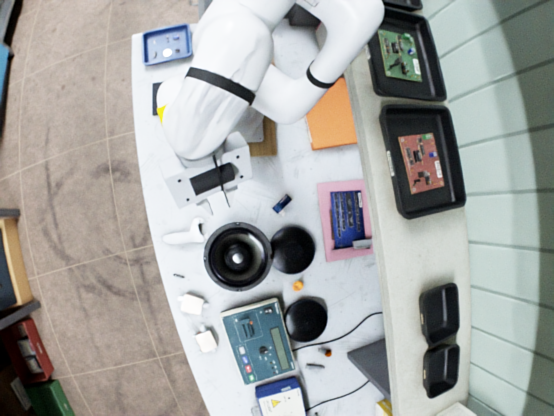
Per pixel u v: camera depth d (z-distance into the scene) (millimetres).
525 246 417
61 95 968
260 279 656
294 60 685
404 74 436
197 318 689
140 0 1012
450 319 528
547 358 397
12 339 976
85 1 864
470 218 526
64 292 1124
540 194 366
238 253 622
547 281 384
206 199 430
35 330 1043
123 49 1054
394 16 409
